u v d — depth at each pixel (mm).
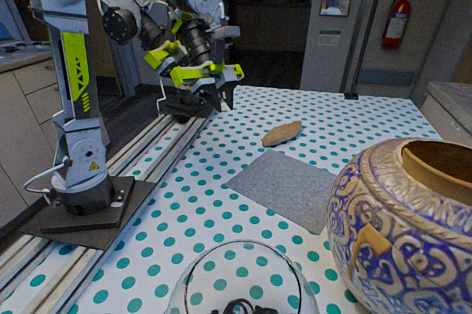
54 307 379
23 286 442
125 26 532
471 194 254
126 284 445
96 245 456
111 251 493
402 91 2795
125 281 450
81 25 379
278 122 957
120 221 495
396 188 299
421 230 267
